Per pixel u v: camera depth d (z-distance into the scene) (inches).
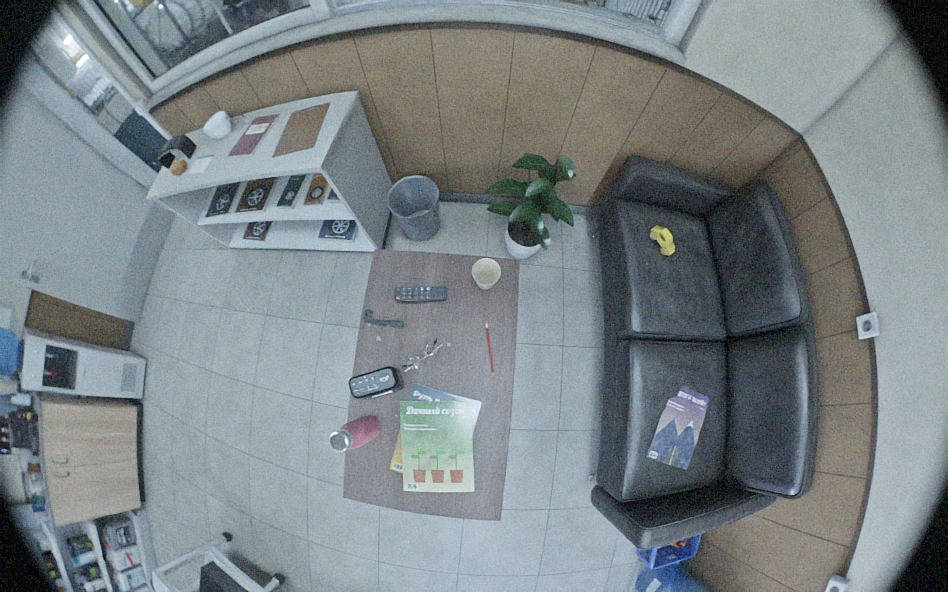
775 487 17.78
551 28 21.81
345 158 33.23
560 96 31.02
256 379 47.68
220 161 28.82
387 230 55.84
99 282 35.28
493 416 30.35
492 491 27.83
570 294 52.81
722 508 21.22
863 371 12.85
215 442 43.10
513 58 26.48
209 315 51.39
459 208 58.06
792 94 16.51
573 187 49.73
